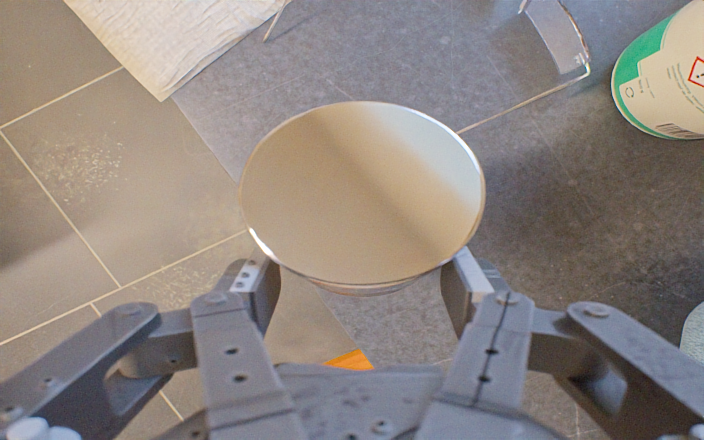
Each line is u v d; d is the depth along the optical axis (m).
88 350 0.094
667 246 0.281
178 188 1.212
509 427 0.064
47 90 1.198
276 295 0.153
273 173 0.137
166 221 1.220
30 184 1.221
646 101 0.244
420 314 0.289
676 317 0.285
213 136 0.283
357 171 0.136
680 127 0.243
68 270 1.239
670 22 0.224
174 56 0.274
